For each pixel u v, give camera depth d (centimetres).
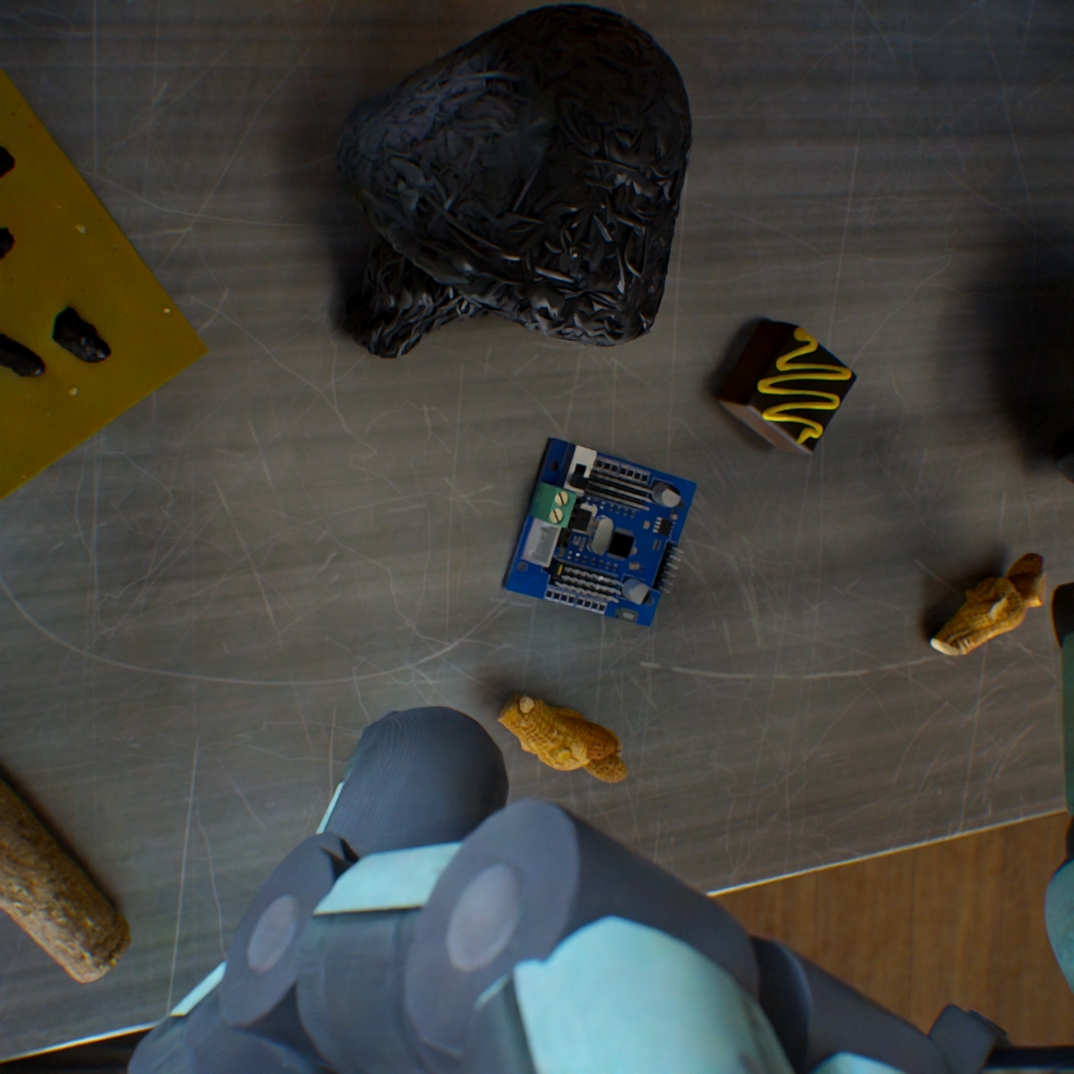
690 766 43.2
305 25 34.4
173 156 33.9
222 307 35.1
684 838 43.7
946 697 46.5
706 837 44.0
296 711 38.1
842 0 39.8
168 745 36.9
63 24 32.4
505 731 40.6
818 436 40.4
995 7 41.7
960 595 45.8
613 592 40.4
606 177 29.9
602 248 30.7
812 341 39.6
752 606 42.9
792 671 43.9
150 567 35.8
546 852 11.6
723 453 41.4
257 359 35.7
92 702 35.9
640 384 39.9
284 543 37.0
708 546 41.8
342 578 37.8
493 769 19.1
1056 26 42.7
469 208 29.6
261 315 35.5
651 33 37.8
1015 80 42.5
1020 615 44.6
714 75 38.8
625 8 37.4
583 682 41.2
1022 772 48.5
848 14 39.9
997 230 43.4
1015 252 43.8
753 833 44.7
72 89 32.8
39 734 35.6
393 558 38.2
